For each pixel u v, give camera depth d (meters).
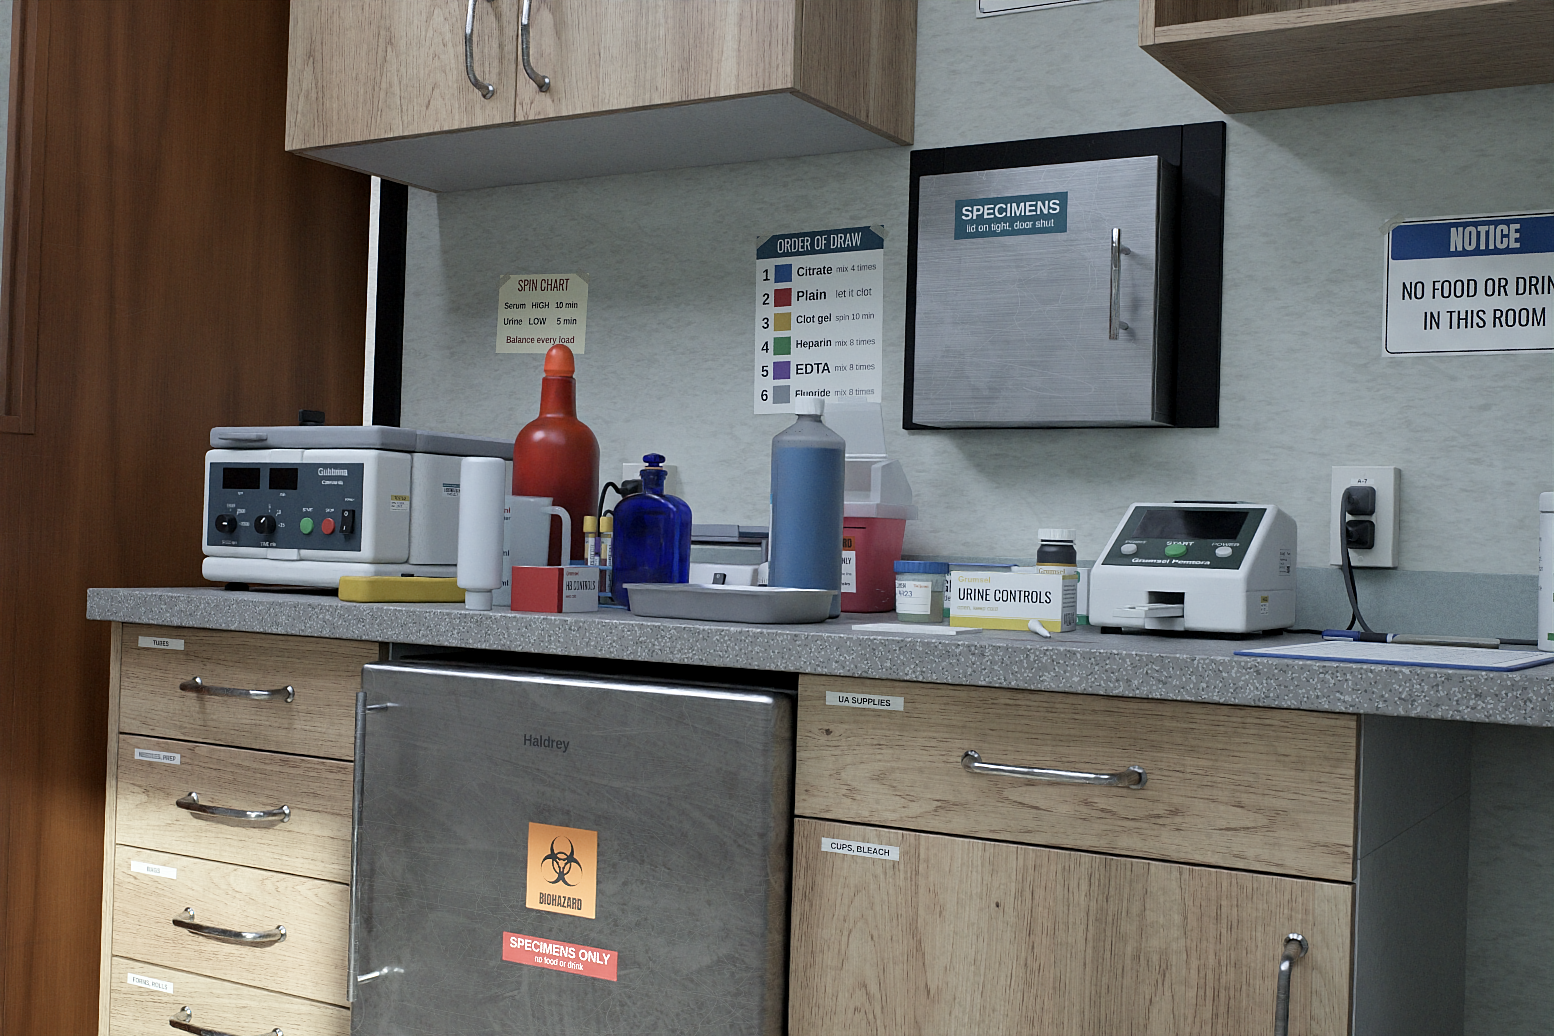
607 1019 1.799
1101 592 1.823
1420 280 2.002
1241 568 1.767
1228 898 1.516
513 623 1.876
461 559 1.938
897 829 1.687
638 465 2.509
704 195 2.509
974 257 2.190
